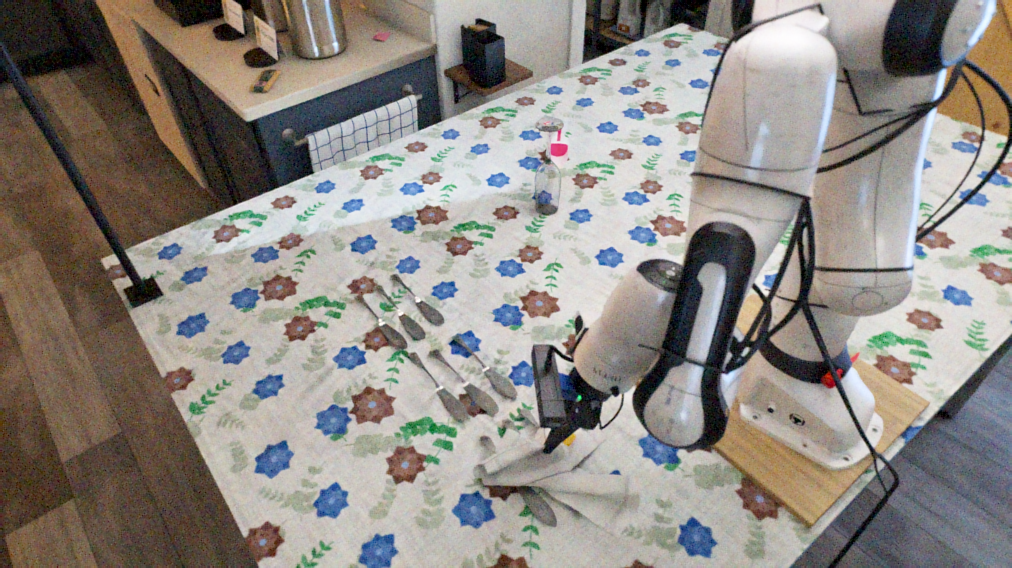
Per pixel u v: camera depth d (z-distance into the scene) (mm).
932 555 1711
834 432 929
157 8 2296
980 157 1537
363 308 1243
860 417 934
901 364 1099
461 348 1159
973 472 1879
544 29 2244
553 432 935
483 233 1398
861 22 538
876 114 661
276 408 1078
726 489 943
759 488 942
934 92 649
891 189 706
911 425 1012
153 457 2011
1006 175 1481
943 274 1254
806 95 541
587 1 4118
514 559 879
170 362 1160
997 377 2119
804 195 581
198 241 1413
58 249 2783
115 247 1198
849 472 941
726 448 976
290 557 893
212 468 999
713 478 956
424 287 1280
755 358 994
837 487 925
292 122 1855
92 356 2327
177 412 2132
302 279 1310
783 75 537
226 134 2080
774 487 928
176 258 1373
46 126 1026
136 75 2871
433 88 2114
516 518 921
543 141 1666
